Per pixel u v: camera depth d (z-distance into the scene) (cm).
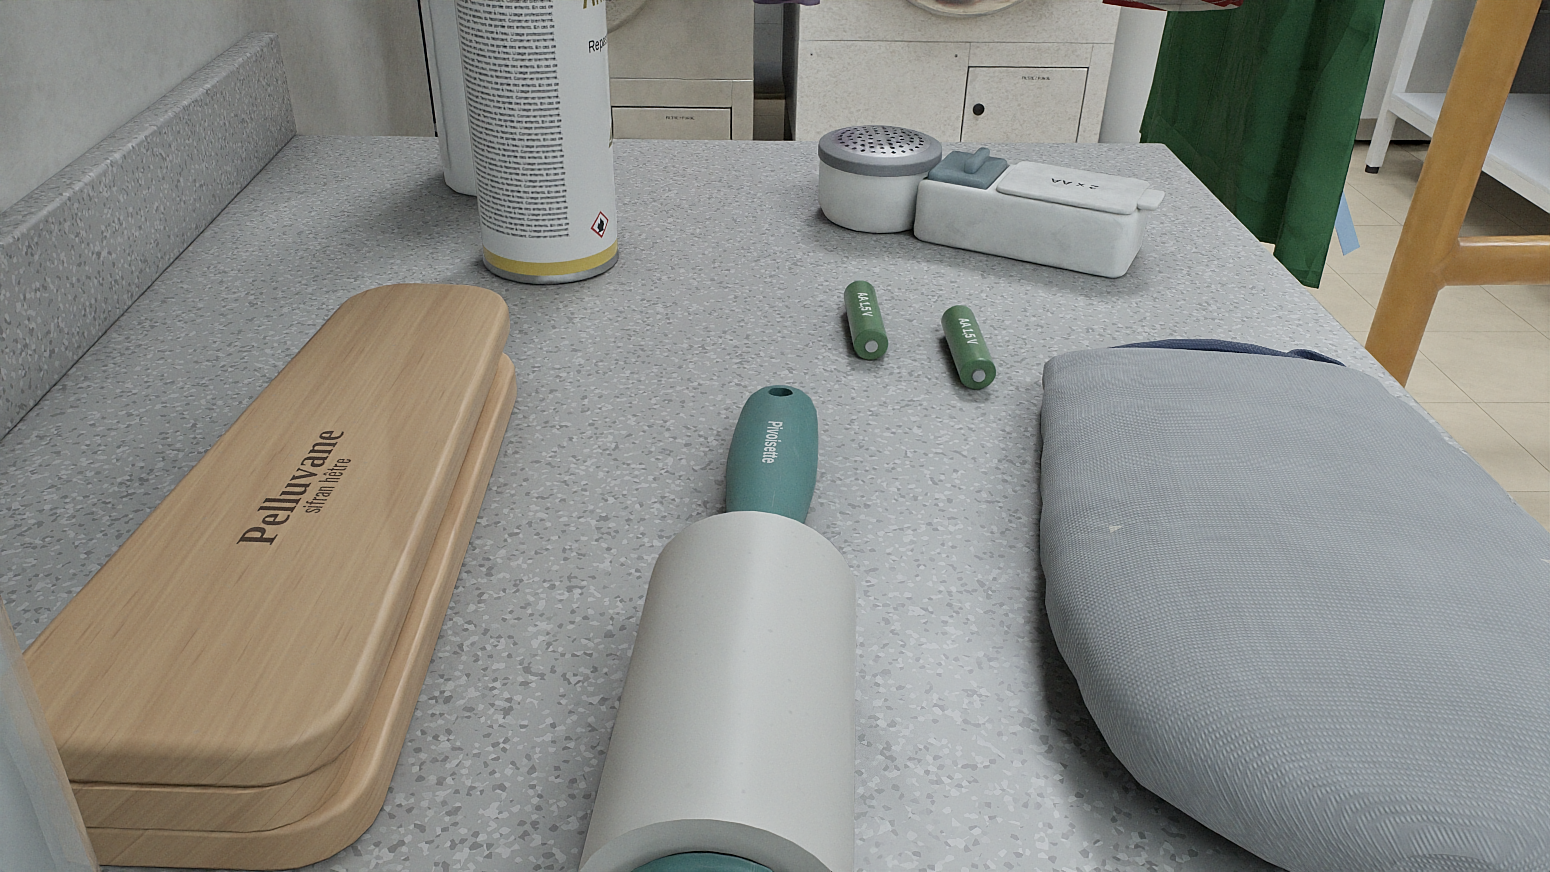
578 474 42.3
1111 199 56.8
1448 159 185.1
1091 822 29.7
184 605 29.8
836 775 25.2
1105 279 57.4
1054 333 52.5
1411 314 198.1
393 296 45.0
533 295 54.6
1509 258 194.1
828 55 272.9
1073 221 56.8
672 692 25.8
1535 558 33.0
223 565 31.1
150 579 30.6
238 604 29.8
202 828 27.1
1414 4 320.6
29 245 44.9
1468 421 225.4
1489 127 181.6
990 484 42.3
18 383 44.2
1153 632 30.2
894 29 270.5
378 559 31.5
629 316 53.0
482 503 40.6
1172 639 29.8
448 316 43.7
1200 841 29.3
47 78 49.5
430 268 56.9
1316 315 54.5
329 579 30.7
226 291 54.2
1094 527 34.2
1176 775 28.1
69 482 41.2
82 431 44.0
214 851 27.5
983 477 42.6
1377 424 39.3
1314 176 123.9
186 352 49.3
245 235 59.7
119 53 55.3
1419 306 197.3
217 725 26.4
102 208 50.2
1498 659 28.9
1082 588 32.2
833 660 27.9
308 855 27.8
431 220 61.9
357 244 59.1
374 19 95.6
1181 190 68.1
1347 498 34.5
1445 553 32.3
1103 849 29.0
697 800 22.9
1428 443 38.5
